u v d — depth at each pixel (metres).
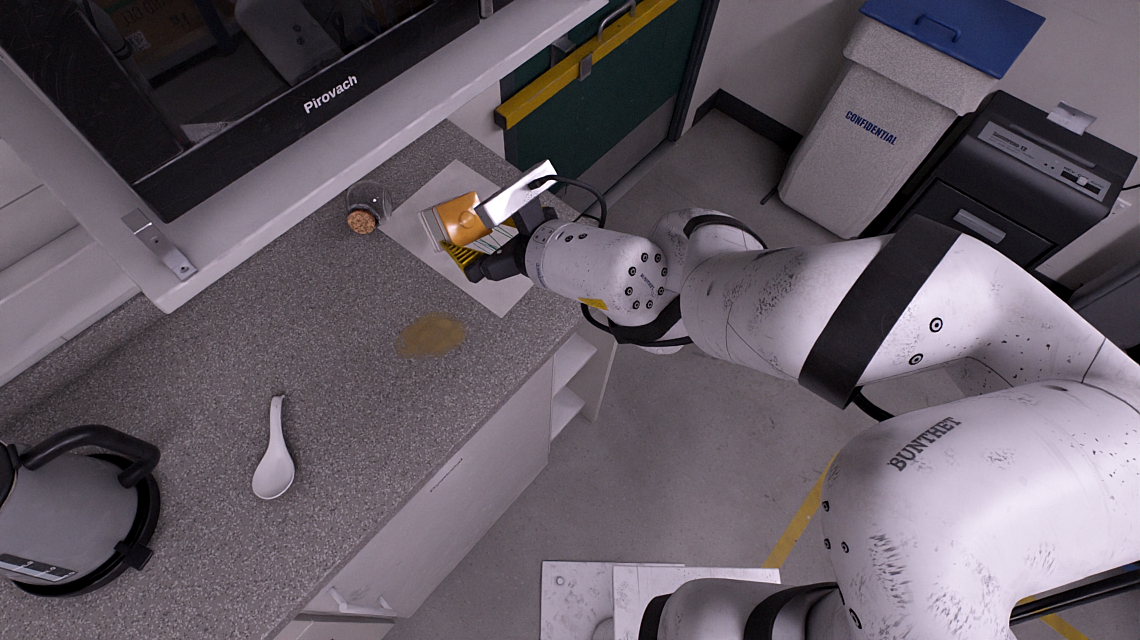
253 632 0.733
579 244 0.538
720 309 0.383
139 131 0.395
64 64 0.340
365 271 0.995
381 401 0.884
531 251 0.582
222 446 0.843
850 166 1.886
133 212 0.416
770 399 1.875
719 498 1.719
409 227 1.042
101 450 0.835
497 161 1.124
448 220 0.714
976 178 1.675
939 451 0.237
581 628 1.533
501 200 0.564
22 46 0.320
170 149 0.419
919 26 1.507
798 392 1.889
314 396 0.884
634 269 0.501
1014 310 0.305
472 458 1.027
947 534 0.219
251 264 0.994
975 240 0.327
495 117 1.302
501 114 1.286
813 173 2.001
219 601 0.748
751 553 1.648
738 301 0.359
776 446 1.800
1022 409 0.255
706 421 1.832
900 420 0.263
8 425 0.848
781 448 1.798
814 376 0.313
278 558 0.774
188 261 0.453
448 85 0.561
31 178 0.686
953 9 1.547
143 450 0.729
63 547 0.675
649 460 1.767
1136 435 0.243
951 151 1.675
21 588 0.728
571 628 1.533
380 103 0.546
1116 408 0.252
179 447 0.841
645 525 1.676
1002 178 1.627
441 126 1.164
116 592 0.749
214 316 0.944
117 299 0.869
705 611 0.367
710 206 2.250
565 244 0.550
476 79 0.567
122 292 0.818
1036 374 0.296
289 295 0.967
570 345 1.394
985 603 0.216
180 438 0.847
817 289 0.306
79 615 0.735
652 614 0.447
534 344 0.938
